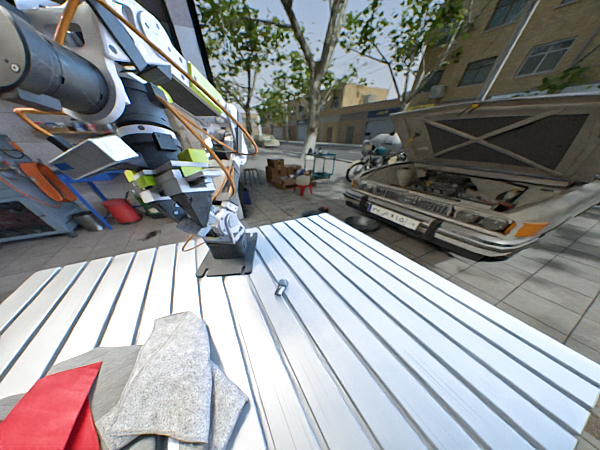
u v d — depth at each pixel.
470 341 0.285
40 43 0.119
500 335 0.293
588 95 0.843
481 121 1.278
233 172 0.382
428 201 1.395
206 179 0.191
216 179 0.390
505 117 1.162
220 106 0.197
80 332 0.298
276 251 0.521
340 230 0.615
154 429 0.186
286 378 0.242
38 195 1.732
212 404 0.208
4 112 1.584
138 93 0.193
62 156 0.164
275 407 0.216
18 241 1.906
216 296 0.364
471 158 1.669
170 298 0.360
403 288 0.383
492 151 1.475
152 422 0.189
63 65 0.132
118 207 2.115
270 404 0.218
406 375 0.245
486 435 0.196
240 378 0.242
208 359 0.236
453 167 1.884
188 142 1.768
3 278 1.416
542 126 1.093
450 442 0.191
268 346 0.278
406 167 2.231
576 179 1.280
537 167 1.363
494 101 1.083
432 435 0.196
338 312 0.331
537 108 1.005
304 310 0.335
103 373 0.234
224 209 0.376
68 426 0.185
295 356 0.266
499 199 1.691
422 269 0.437
